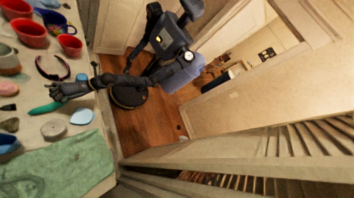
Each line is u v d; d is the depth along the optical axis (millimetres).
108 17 1297
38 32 574
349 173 196
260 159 316
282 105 1256
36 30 566
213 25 1693
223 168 363
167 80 2144
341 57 962
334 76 996
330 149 266
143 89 1653
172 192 583
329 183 287
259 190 357
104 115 1404
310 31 1052
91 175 491
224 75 2904
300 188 305
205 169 413
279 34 3354
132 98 1489
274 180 362
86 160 505
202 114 2019
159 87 2287
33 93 496
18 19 502
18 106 453
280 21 3311
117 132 1420
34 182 398
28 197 378
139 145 1529
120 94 1401
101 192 502
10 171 374
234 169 338
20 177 383
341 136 312
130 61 1152
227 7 1532
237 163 337
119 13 1312
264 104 1370
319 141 315
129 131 1522
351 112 426
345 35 938
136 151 1471
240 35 2169
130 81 599
